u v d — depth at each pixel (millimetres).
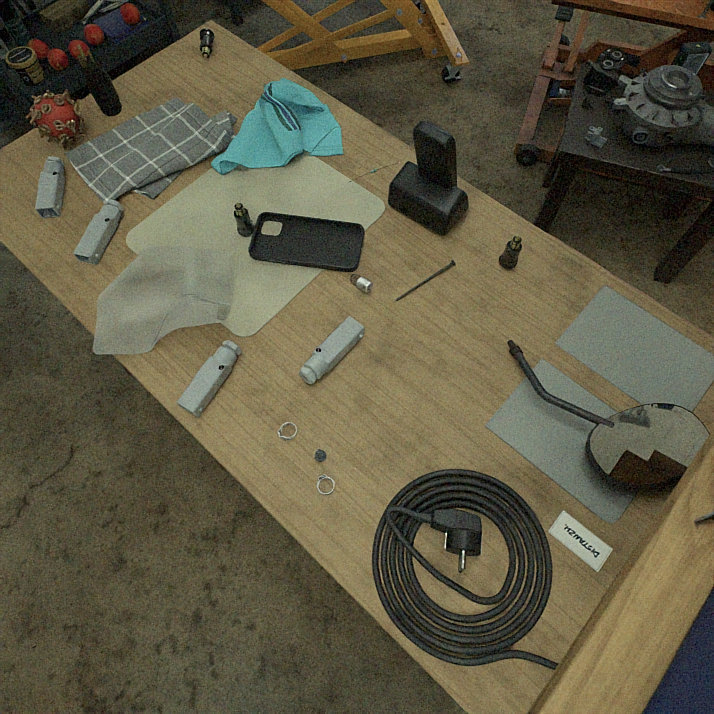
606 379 642
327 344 640
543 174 1898
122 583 1325
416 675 1234
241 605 1301
